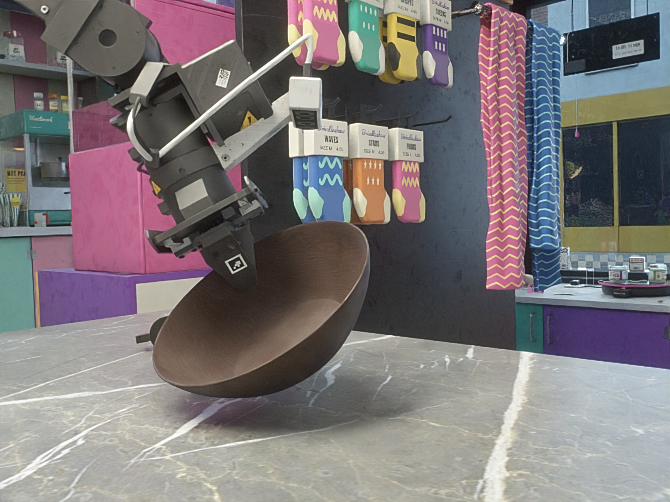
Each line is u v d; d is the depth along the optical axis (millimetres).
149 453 391
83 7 526
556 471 344
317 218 1230
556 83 1774
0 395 541
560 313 3036
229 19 1675
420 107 1656
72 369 631
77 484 348
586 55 3716
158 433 429
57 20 526
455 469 351
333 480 342
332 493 326
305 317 530
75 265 1735
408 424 430
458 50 1775
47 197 3652
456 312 1775
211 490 334
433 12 1460
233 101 538
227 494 329
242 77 535
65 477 358
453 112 1760
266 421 447
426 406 470
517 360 607
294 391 523
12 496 335
